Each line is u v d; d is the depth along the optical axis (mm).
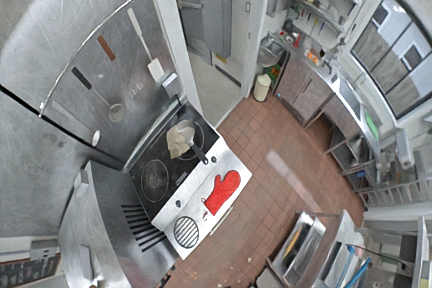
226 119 1882
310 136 1726
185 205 676
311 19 1019
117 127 494
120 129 518
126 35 303
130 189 622
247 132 1796
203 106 1982
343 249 407
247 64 1464
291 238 1084
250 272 1151
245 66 1532
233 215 1431
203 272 1178
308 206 1369
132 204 551
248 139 1759
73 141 271
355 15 470
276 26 1256
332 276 358
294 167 1581
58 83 137
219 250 1284
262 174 1584
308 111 1511
